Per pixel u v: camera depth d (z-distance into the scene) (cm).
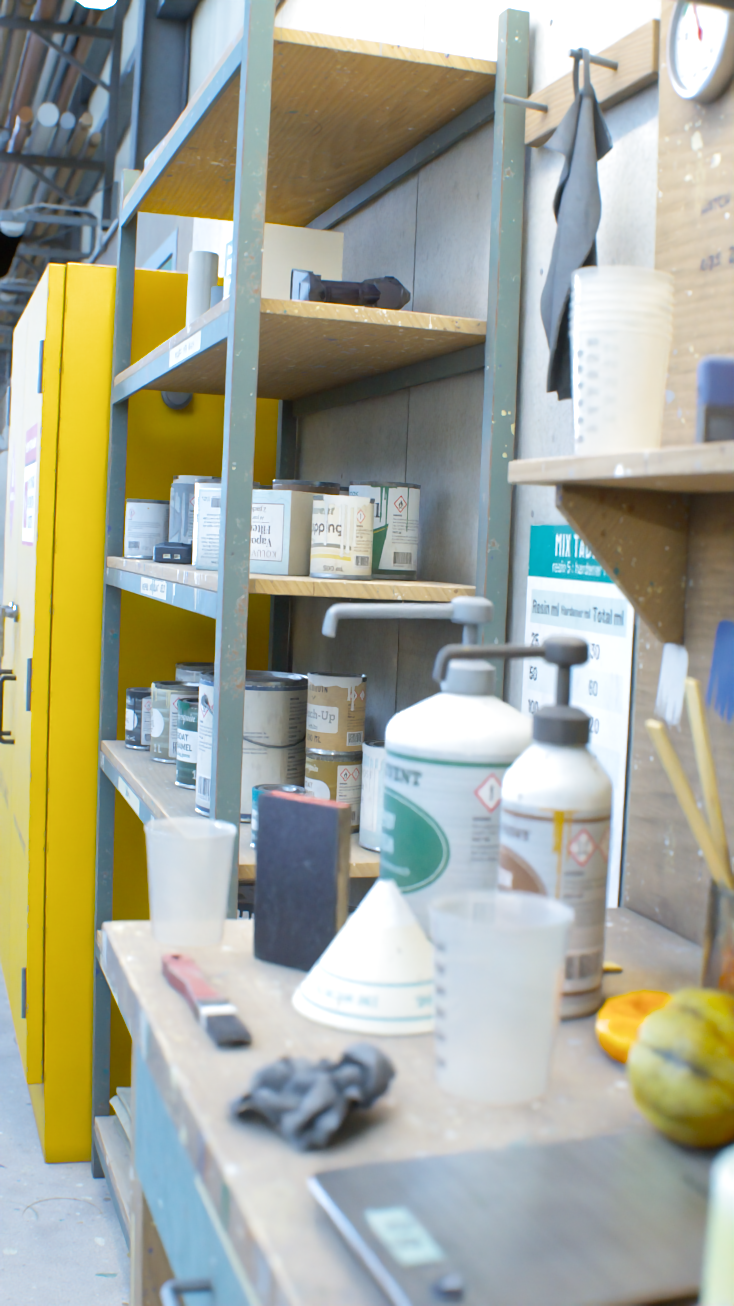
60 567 300.9
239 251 182.4
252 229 182.7
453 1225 76.6
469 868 132.6
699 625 145.8
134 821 309.1
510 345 194.5
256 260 183.1
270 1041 110.5
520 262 194.2
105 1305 249.8
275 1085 96.8
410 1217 77.3
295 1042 110.6
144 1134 129.1
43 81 762.4
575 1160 85.9
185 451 307.5
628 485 139.7
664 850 151.4
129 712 286.9
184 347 215.8
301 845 129.0
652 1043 92.4
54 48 667.8
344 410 276.5
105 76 874.4
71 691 303.3
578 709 121.3
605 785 119.9
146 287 302.6
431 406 230.4
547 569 186.0
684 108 149.6
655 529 147.0
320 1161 88.8
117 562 280.2
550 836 118.2
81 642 303.3
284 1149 90.3
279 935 130.6
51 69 741.1
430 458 230.3
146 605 307.0
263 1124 94.1
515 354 194.8
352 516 202.3
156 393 304.7
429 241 232.9
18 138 641.5
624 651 165.4
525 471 145.8
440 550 225.1
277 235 218.4
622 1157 86.5
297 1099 93.9
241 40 184.7
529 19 192.4
